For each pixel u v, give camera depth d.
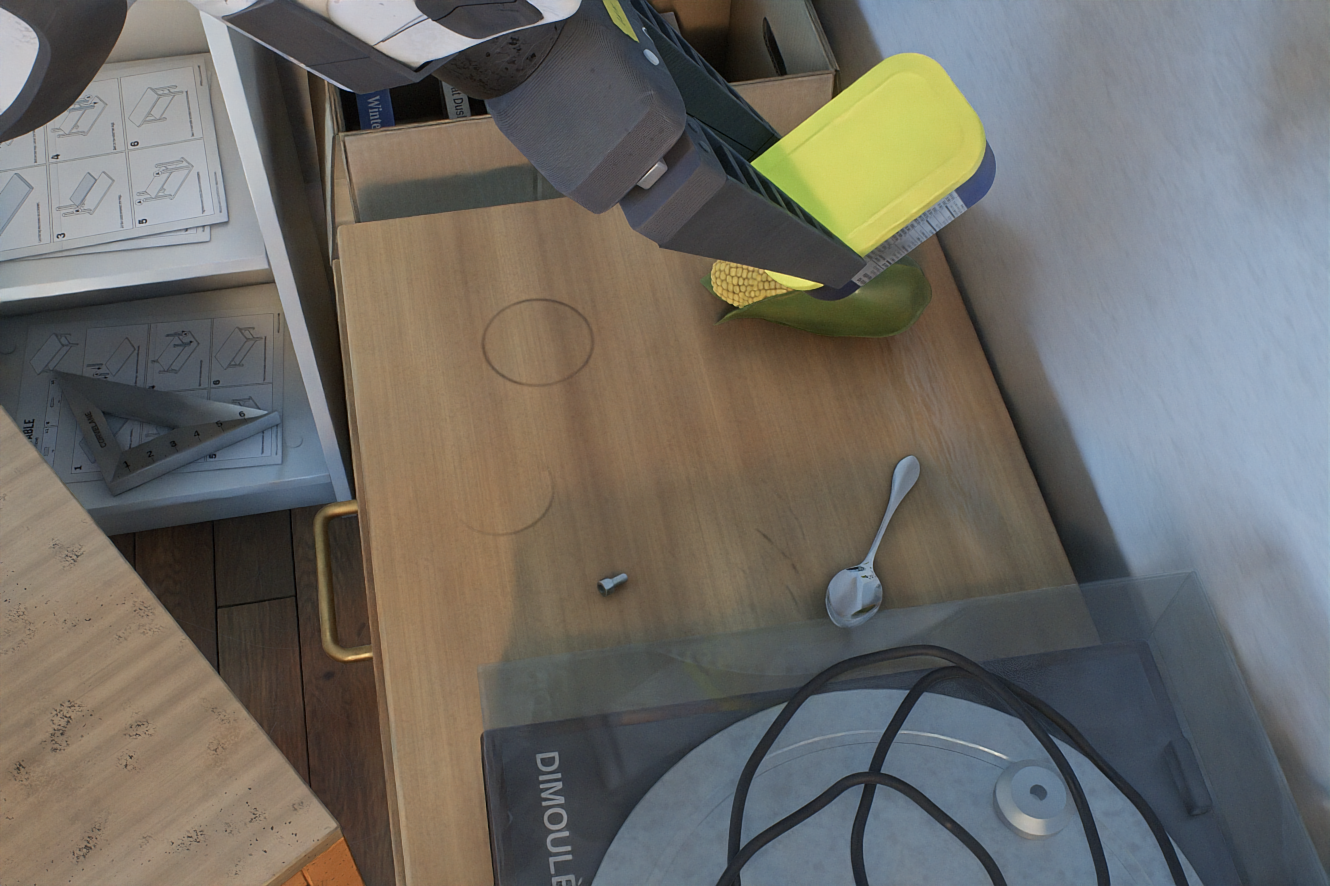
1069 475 0.970
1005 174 1.001
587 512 0.897
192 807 0.800
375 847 1.408
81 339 1.629
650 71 0.432
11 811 0.796
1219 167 0.734
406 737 0.812
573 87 0.430
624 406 0.942
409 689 0.828
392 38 0.386
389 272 0.999
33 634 0.855
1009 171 0.993
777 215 0.479
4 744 0.817
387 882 1.390
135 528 1.589
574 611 0.858
